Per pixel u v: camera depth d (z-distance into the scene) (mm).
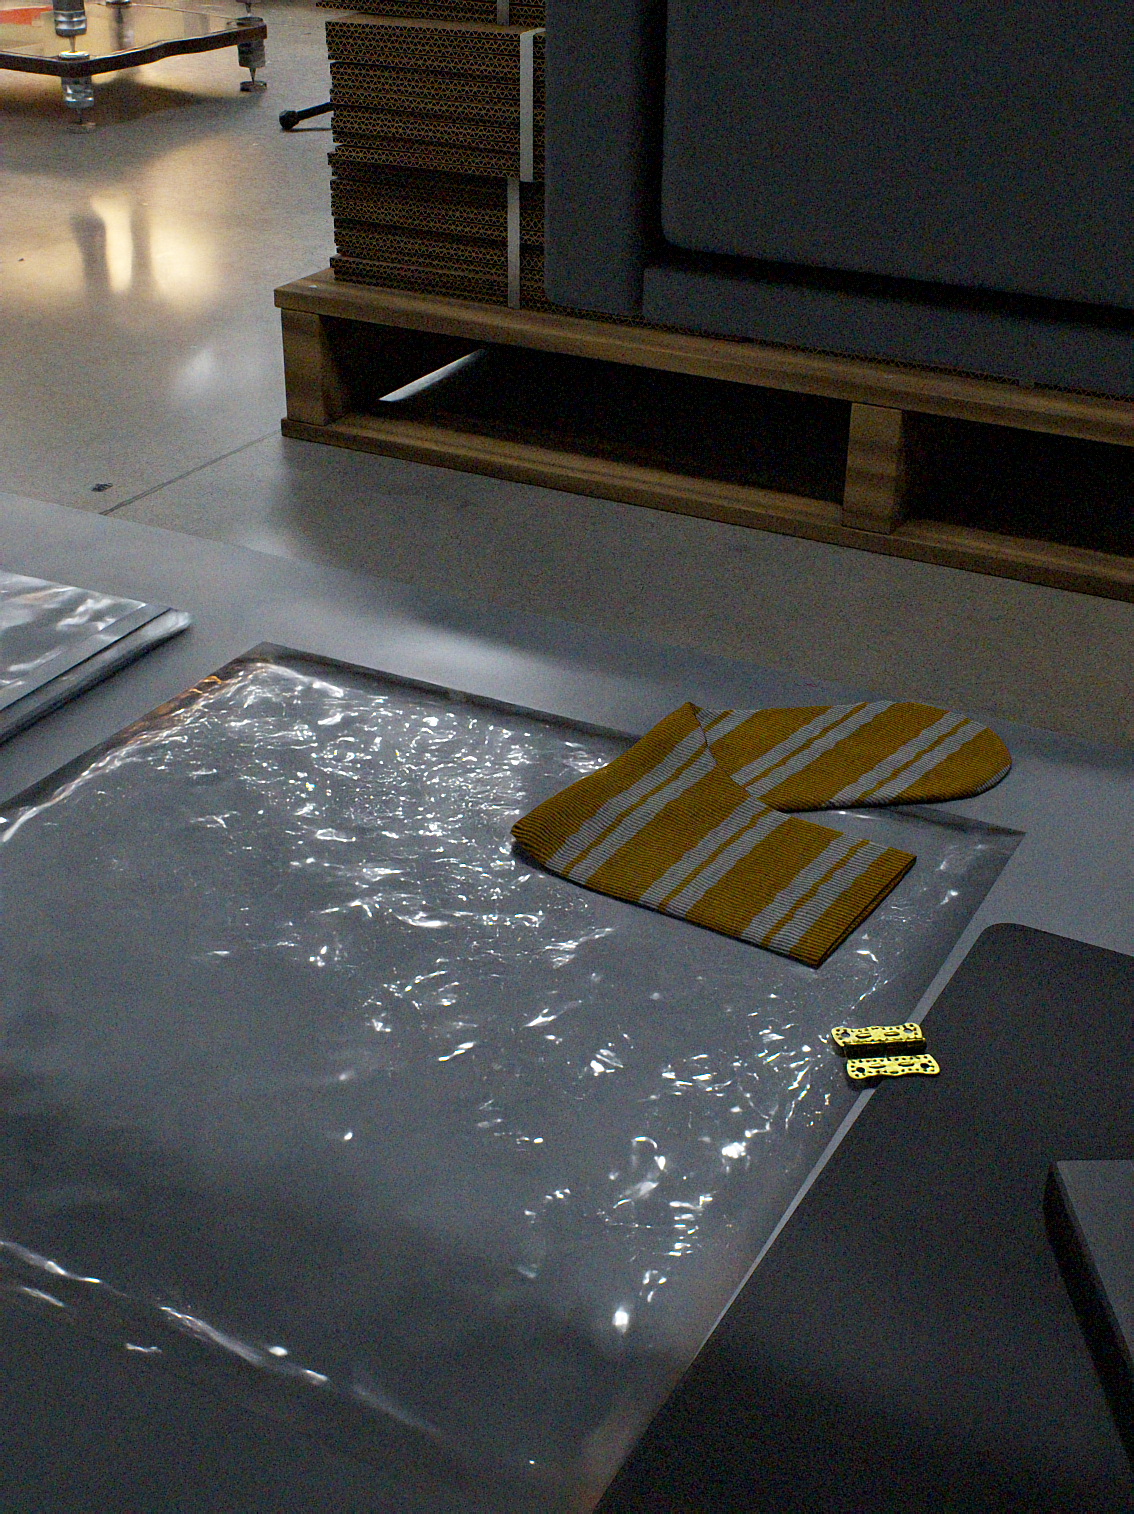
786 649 1463
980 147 175
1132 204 170
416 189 1759
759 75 182
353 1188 625
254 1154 639
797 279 193
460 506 1721
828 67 178
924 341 187
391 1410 543
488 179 1721
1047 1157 638
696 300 196
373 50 1695
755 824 828
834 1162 635
